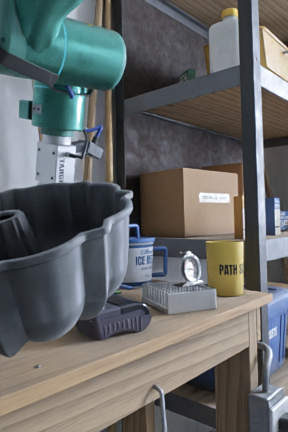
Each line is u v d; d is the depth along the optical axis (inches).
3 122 40.38
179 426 60.80
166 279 59.69
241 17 38.16
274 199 46.36
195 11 60.86
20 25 20.43
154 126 55.09
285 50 53.57
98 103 50.47
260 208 37.16
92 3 50.32
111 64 24.56
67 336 22.59
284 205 95.53
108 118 48.40
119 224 13.40
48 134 28.36
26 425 17.00
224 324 29.86
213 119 57.98
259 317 34.39
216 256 32.92
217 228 50.09
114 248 13.45
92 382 19.88
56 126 27.51
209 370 43.60
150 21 55.30
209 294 28.27
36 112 27.83
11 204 19.63
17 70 21.52
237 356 33.53
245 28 37.86
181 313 27.41
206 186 48.82
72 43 22.53
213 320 26.49
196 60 63.89
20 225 14.61
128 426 42.13
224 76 39.48
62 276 11.38
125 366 21.70
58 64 22.57
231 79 38.95
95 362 18.54
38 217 19.74
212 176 49.79
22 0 19.73
